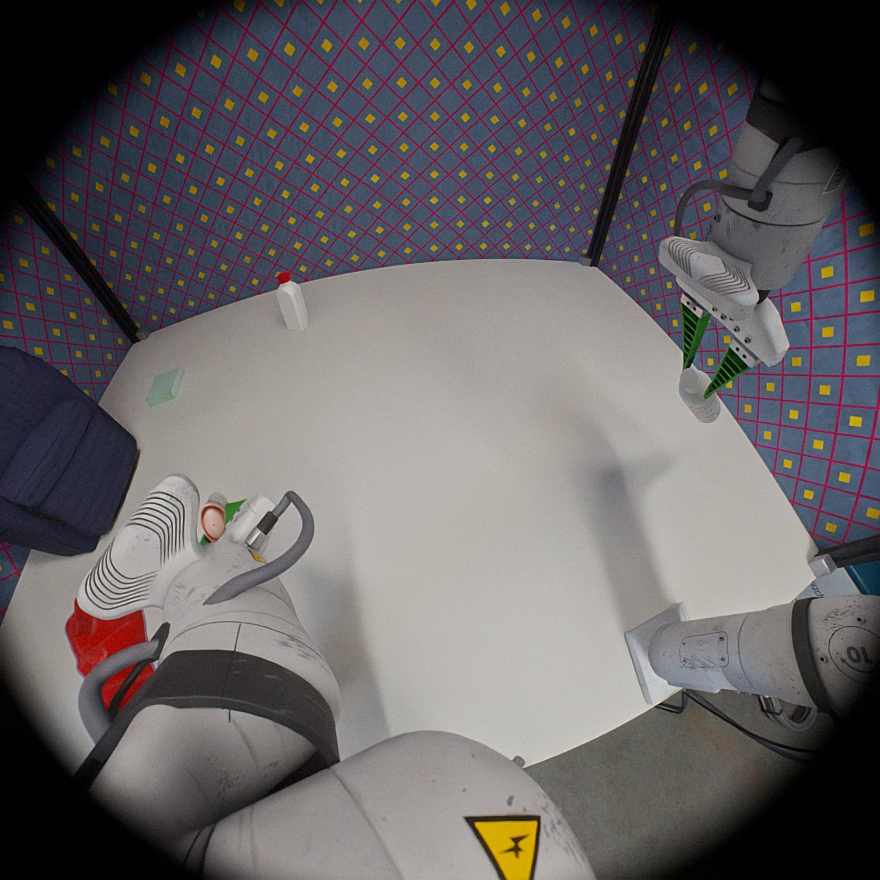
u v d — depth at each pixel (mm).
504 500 509
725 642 217
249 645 75
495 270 959
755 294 128
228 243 718
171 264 690
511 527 483
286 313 717
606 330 791
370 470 538
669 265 178
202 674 55
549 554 456
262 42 348
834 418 366
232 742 53
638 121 569
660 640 326
